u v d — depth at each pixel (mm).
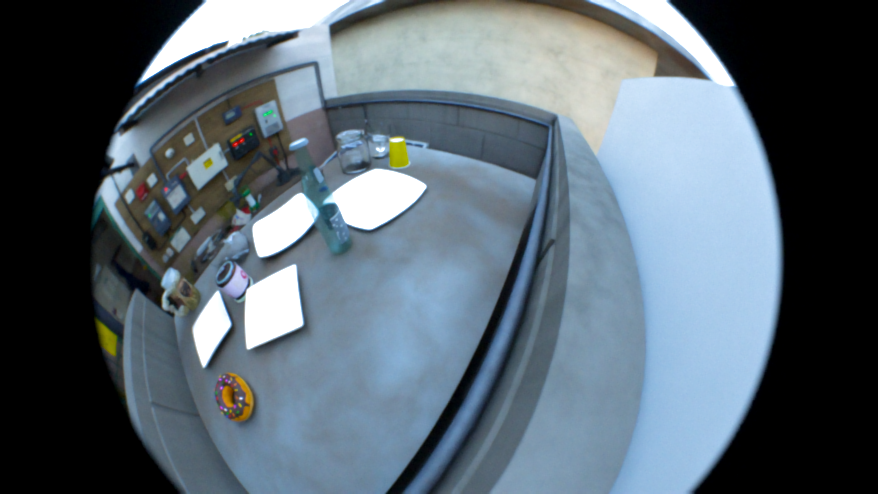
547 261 221
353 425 201
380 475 155
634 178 259
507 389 142
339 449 173
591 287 141
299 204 491
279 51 710
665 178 154
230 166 998
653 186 190
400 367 262
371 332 294
